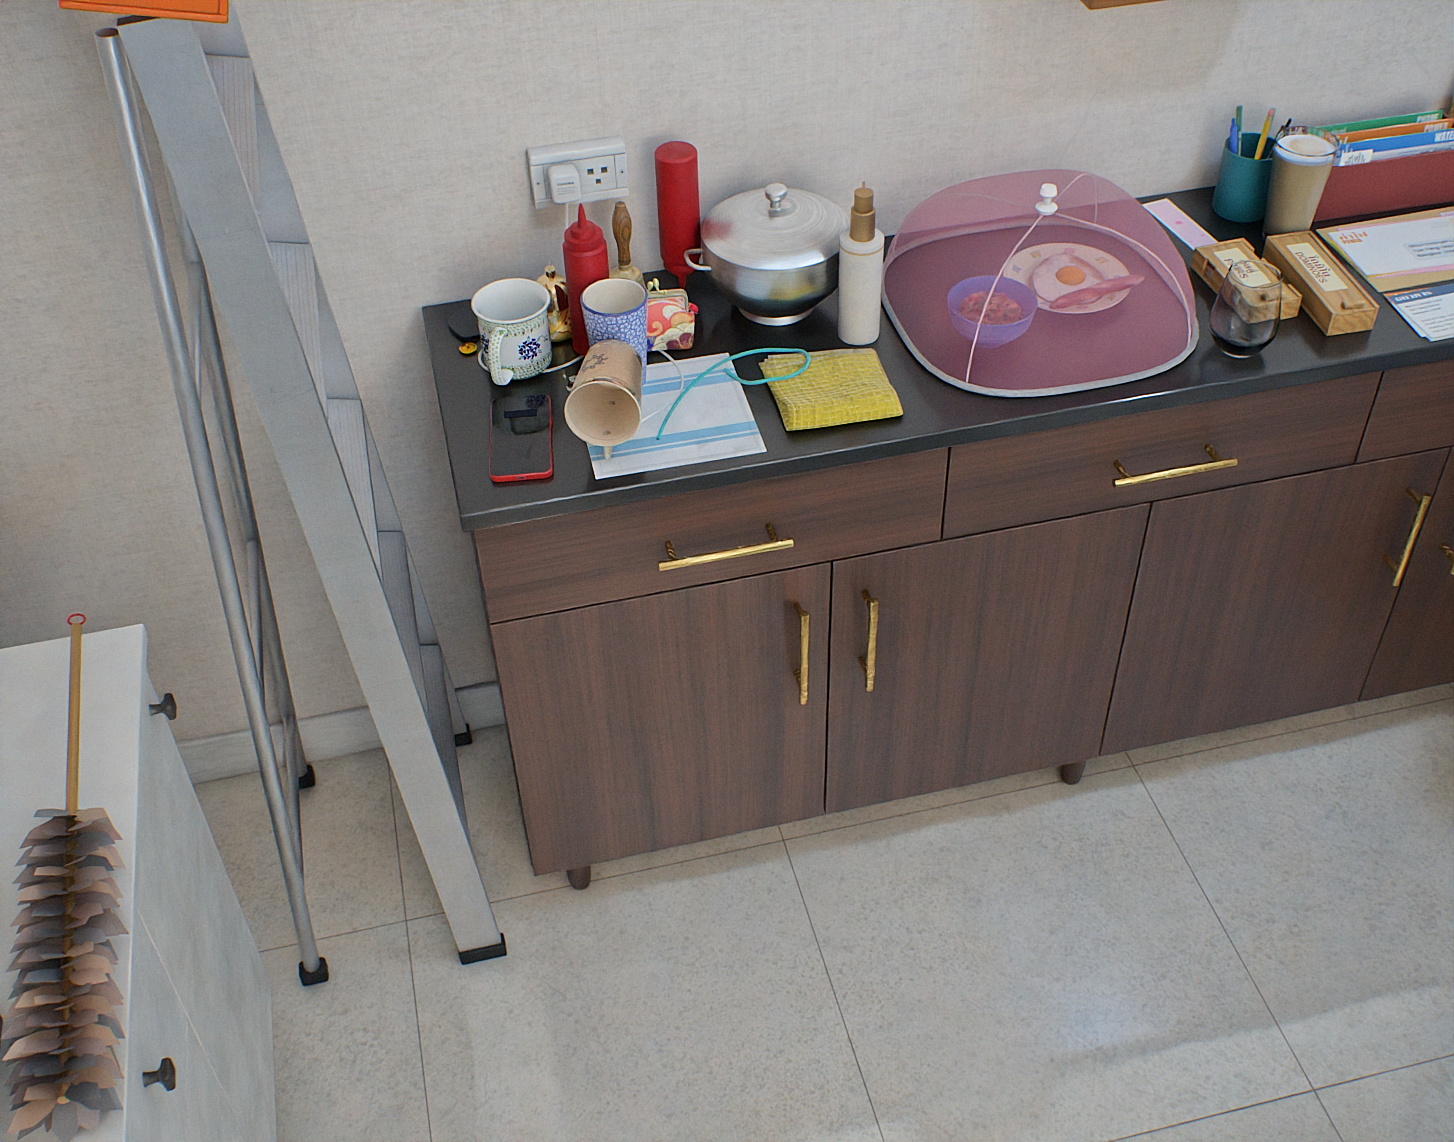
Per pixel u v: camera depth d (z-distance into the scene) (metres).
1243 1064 2.243
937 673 2.254
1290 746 2.662
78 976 1.405
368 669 1.963
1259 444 2.101
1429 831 2.529
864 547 2.052
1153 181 2.319
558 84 2.000
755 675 2.165
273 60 1.894
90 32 1.822
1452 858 2.490
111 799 1.611
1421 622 2.451
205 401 2.183
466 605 2.548
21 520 2.239
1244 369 2.013
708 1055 2.271
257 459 2.266
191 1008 1.738
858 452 1.924
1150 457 2.068
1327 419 2.100
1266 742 2.670
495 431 1.939
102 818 1.554
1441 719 2.698
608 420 1.903
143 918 1.597
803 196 2.072
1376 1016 2.293
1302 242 2.162
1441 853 2.498
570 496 1.864
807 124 2.122
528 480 1.885
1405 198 2.272
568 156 2.039
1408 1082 2.218
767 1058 2.266
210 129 1.482
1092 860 2.503
